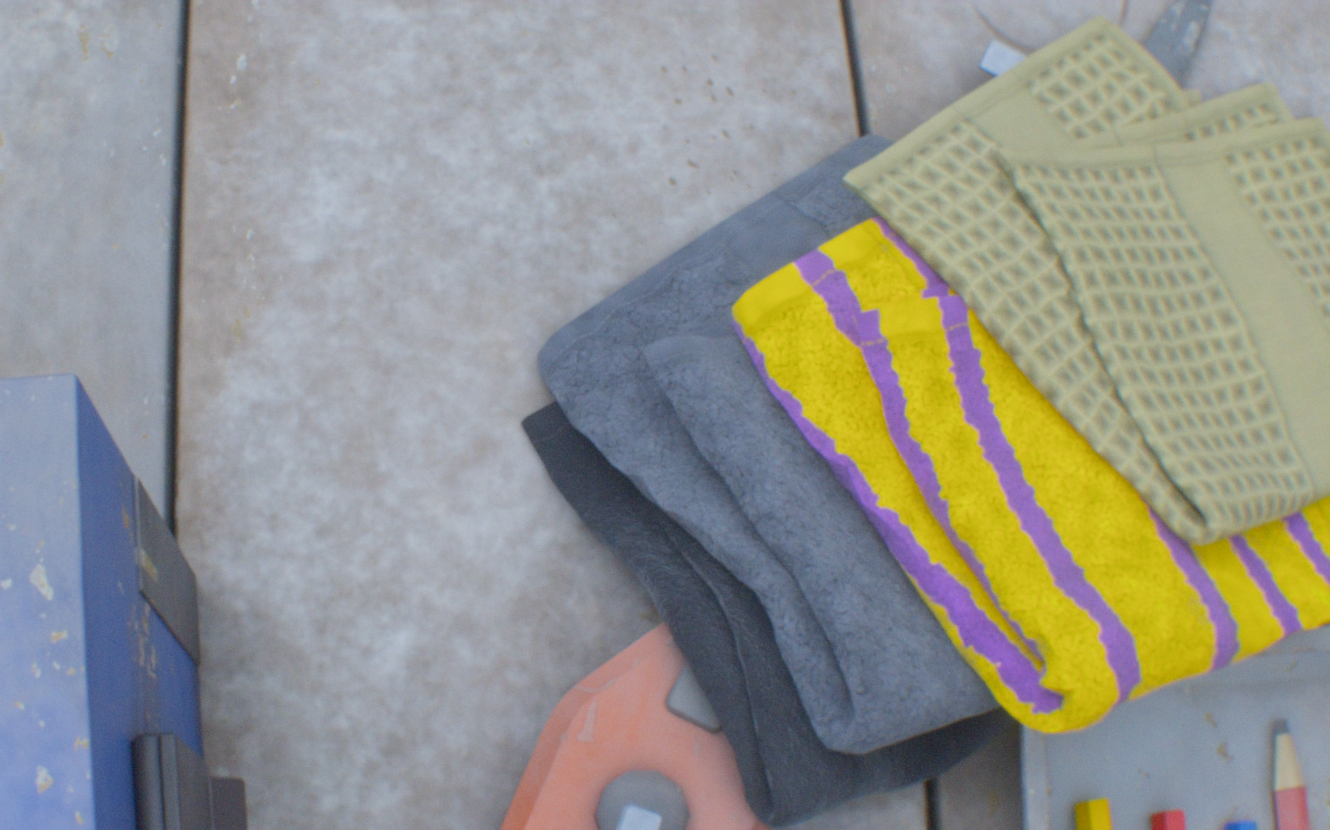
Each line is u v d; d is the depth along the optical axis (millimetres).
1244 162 578
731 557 490
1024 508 493
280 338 559
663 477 513
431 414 553
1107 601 473
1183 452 500
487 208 574
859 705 467
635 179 578
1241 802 518
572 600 537
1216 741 524
